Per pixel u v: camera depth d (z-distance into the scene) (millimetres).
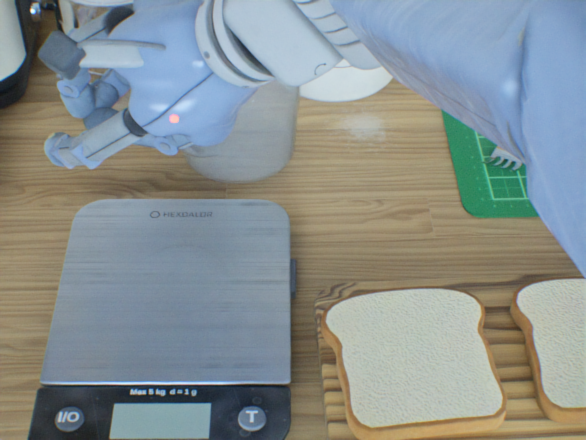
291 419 675
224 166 850
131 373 674
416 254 782
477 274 768
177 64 587
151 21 590
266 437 641
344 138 877
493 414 647
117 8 618
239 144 870
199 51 583
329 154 862
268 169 848
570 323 700
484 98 324
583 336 692
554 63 283
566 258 780
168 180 838
